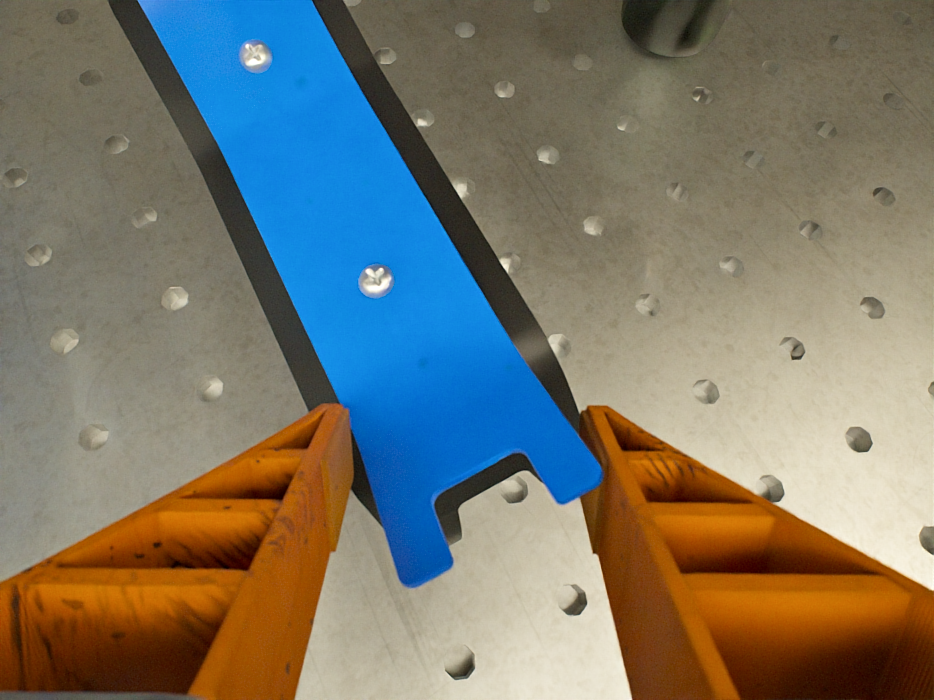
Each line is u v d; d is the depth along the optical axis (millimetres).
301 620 90
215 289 313
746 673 78
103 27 373
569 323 315
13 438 281
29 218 323
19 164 335
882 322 324
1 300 305
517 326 130
